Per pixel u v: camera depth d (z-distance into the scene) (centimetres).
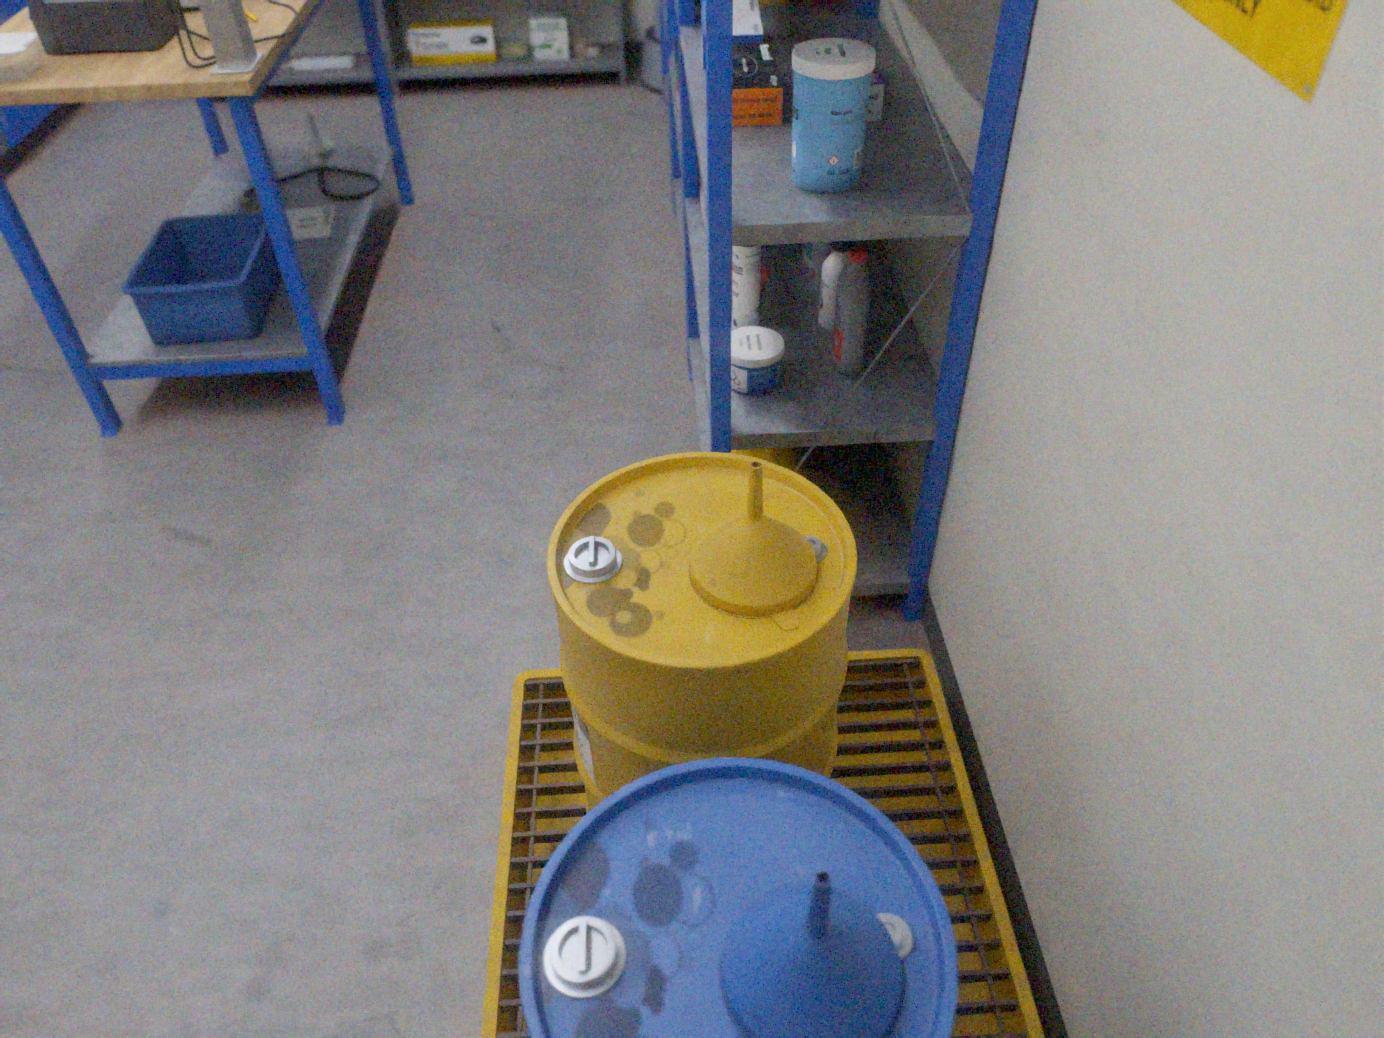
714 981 93.7
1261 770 95.3
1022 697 159.5
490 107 442.6
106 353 265.2
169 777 195.5
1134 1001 125.1
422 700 207.6
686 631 125.0
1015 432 156.2
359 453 267.5
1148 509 114.7
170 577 235.3
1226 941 103.1
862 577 213.5
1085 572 132.9
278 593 230.8
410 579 233.1
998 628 169.3
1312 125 83.1
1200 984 108.8
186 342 267.0
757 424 186.7
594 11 462.2
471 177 390.7
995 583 169.6
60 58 228.1
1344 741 83.2
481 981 165.6
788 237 159.4
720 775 109.2
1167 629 111.8
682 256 316.5
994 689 173.1
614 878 101.4
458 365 296.6
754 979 89.4
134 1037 160.4
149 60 225.7
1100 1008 135.6
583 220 362.2
